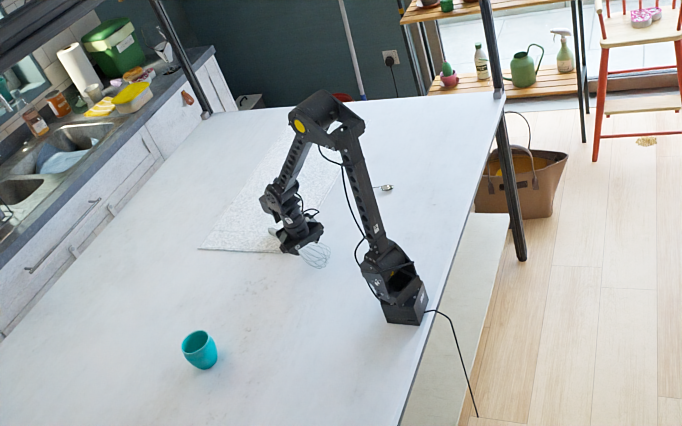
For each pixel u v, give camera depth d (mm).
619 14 2821
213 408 1458
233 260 1875
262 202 1675
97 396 1602
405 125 2183
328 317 1575
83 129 2759
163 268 1950
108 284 1972
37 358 1792
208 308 1739
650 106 2662
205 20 3791
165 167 2477
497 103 2116
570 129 3216
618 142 3021
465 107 2157
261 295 1716
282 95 3970
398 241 1720
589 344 2210
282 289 1709
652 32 2617
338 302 1606
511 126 3394
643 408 1975
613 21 2788
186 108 2933
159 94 2760
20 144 2792
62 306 1954
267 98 4029
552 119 3331
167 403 1513
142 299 1860
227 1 3648
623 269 2421
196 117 2997
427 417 1912
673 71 3187
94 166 2414
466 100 2191
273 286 1730
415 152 2034
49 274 2257
